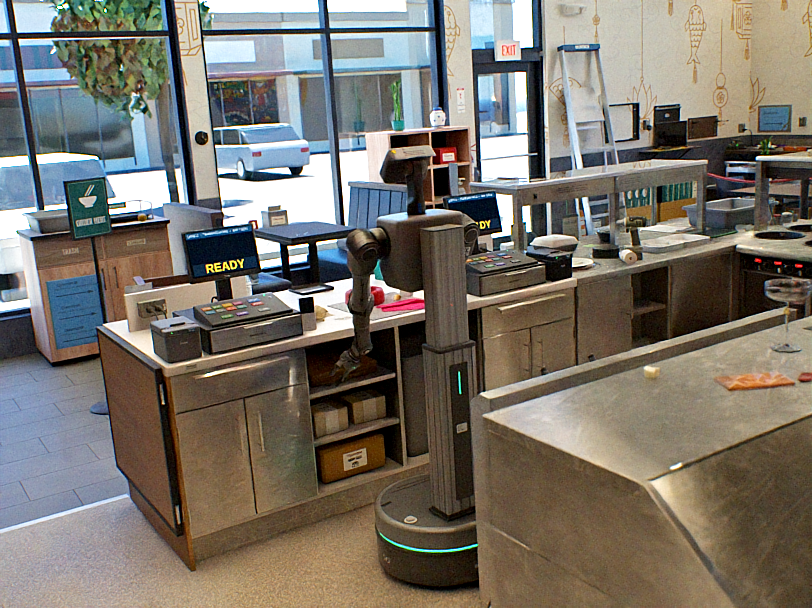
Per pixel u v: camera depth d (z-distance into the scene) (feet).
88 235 17.585
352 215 27.248
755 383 6.180
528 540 5.788
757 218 17.781
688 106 35.207
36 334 22.774
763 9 35.888
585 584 5.354
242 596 10.959
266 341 11.723
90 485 14.573
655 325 16.295
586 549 5.303
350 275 25.082
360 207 26.823
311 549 12.008
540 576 5.729
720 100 36.181
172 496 11.351
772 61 35.956
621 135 33.464
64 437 16.860
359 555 11.767
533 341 14.242
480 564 9.275
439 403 10.493
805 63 34.773
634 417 5.766
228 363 11.392
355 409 12.986
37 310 21.977
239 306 11.869
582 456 5.209
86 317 21.809
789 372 6.441
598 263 15.584
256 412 11.752
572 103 30.965
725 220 18.218
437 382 10.428
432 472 10.912
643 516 4.842
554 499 5.480
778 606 4.538
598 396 6.199
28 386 20.273
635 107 33.587
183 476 11.333
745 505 4.937
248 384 11.623
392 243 10.328
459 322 10.429
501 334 13.889
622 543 5.024
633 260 15.335
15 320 22.774
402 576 10.868
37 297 21.636
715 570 4.532
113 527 13.027
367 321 11.375
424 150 10.566
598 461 5.125
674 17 33.992
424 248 10.241
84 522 13.249
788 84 35.540
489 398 8.619
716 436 5.374
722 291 16.642
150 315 12.761
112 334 12.841
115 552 12.275
